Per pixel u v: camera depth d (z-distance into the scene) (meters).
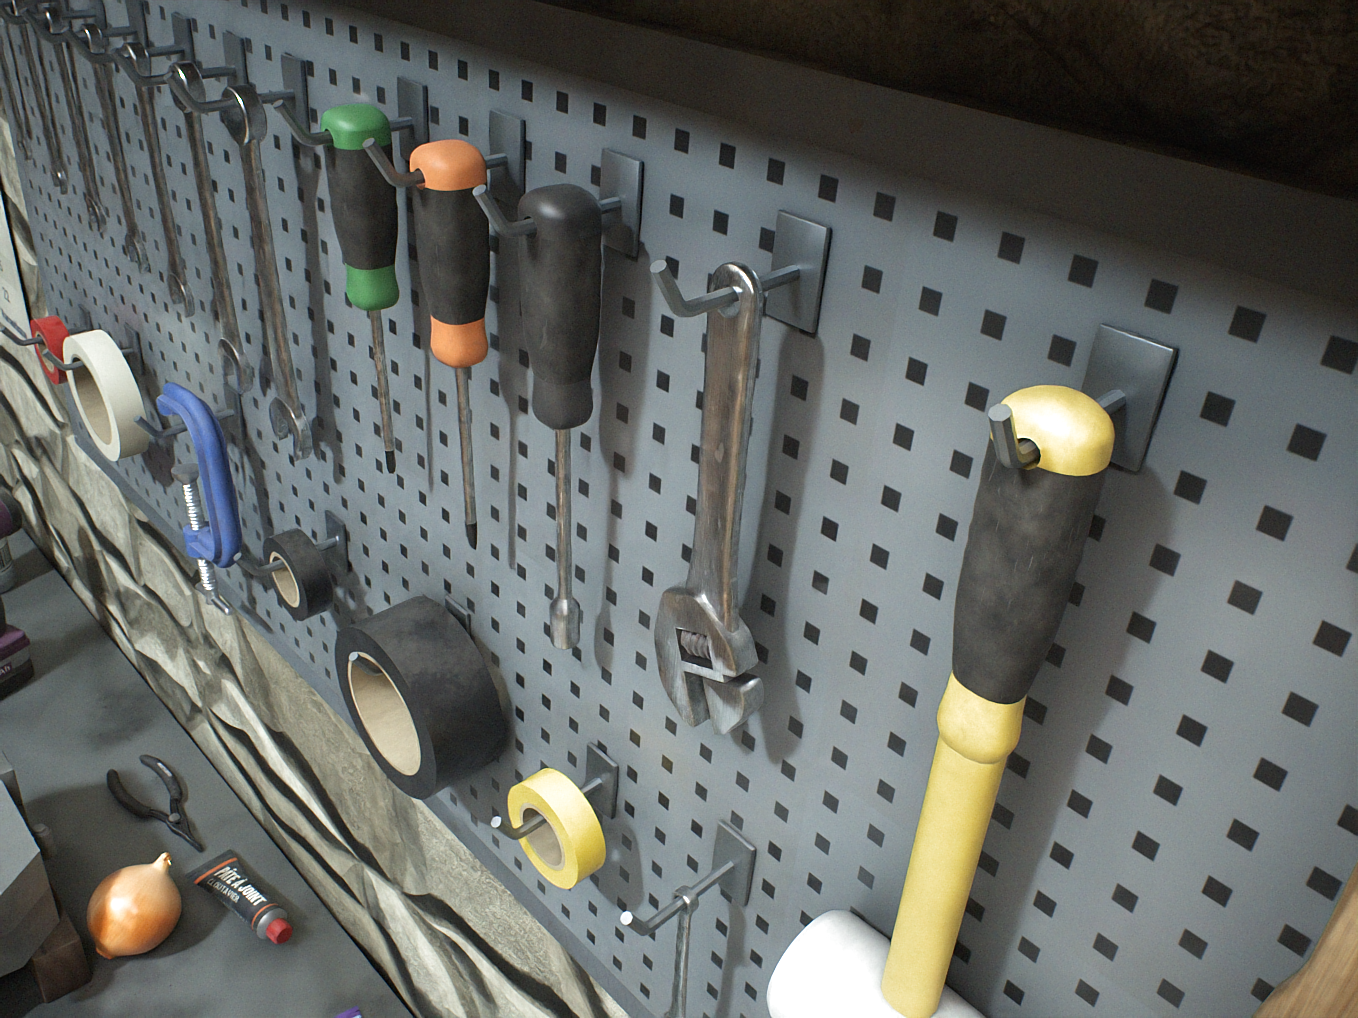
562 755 0.663
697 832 0.584
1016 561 0.328
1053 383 0.360
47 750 1.295
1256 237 0.304
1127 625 0.367
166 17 0.756
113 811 1.226
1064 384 0.357
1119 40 0.334
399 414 0.684
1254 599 0.333
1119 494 0.355
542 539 0.609
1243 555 0.332
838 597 0.459
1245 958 0.372
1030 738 0.409
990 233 0.360
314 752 1.042
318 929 1.118
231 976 1.066
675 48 0.435
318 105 0.644
